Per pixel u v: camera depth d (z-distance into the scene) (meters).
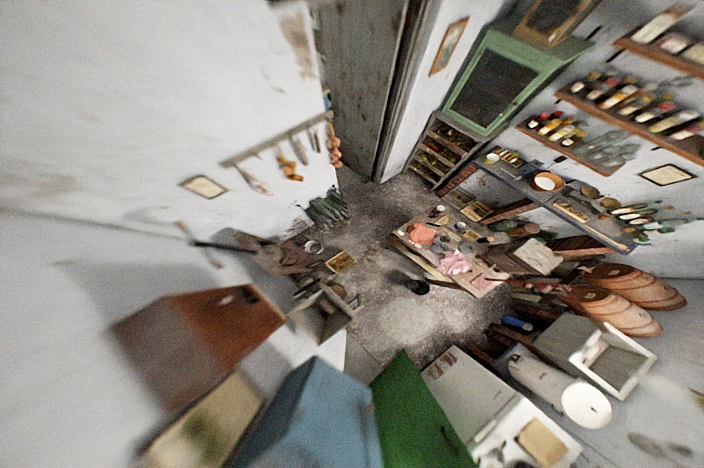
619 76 1.023
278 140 0.906
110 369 0.433
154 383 0.449
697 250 1.365
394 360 1.874
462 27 0.972
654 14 0.840
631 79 0.967
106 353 0.451
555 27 0.915
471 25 1.011
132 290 0.629
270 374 0.760
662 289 1.367
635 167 1.250
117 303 0.561
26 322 0.398
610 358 1.351
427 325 2.010
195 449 0.416
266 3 0.504
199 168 0.803
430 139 1.996
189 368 0.459
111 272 0.628
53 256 0.541
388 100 1.595
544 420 1.090
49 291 0.469
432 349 1.938
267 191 1.106
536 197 1.564
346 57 1.241
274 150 0.959
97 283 0.567
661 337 1.318
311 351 1.130
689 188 1.164
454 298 2.095
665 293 1.363
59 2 0.350
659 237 1.457
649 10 0.840
